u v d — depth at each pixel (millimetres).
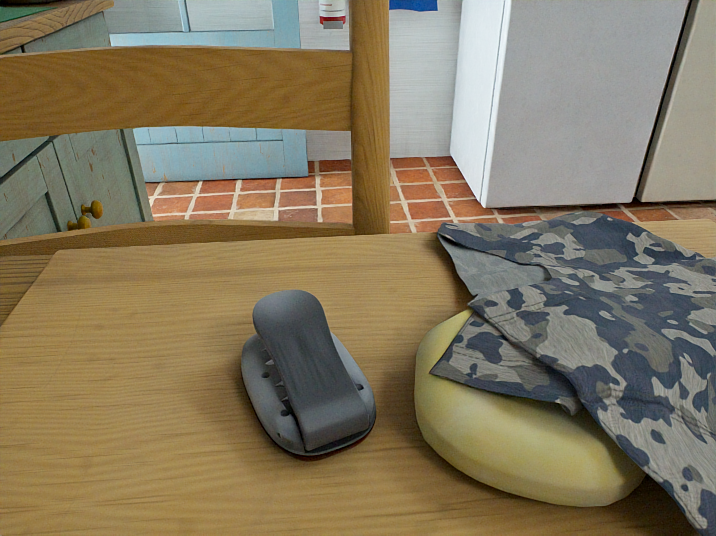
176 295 347
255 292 349
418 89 2514
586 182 2081
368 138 430
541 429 212
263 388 253
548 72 1849
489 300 276
